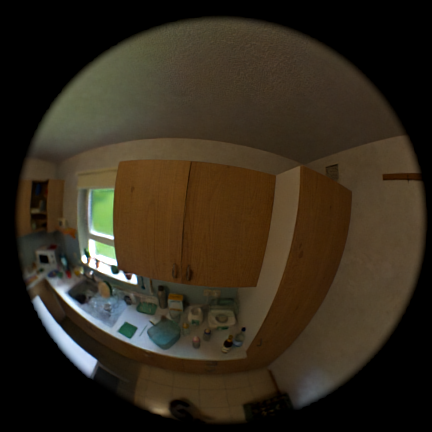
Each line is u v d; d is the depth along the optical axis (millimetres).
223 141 909
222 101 444
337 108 225
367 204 378
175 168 588
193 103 463
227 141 901
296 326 563
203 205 627
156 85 284
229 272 689
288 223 510
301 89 237
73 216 810
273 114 477
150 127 665
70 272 651
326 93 184
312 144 632
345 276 475
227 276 691
